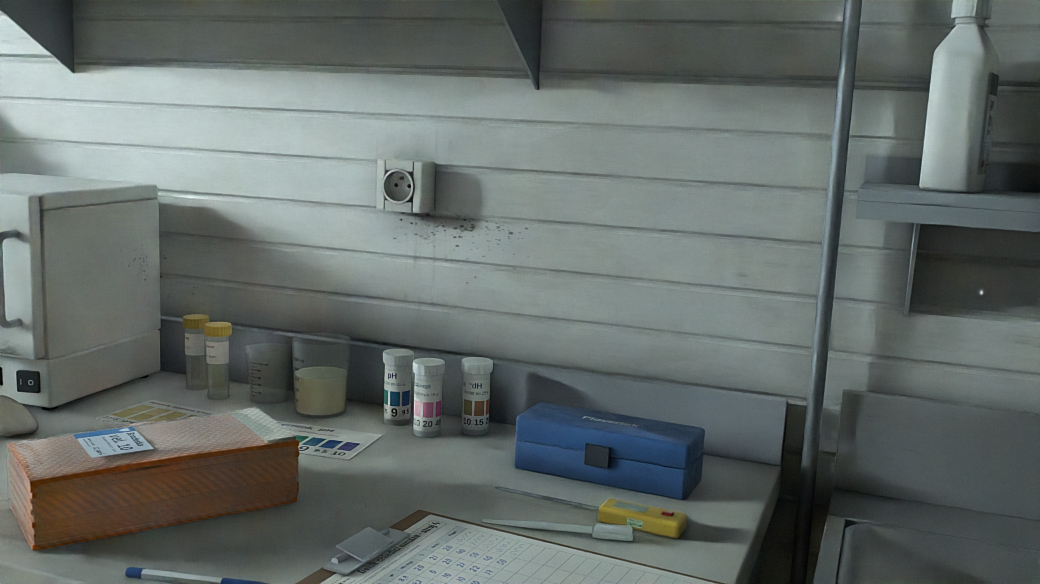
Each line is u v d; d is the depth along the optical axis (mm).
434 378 1267
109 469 935
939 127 1039
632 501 1095
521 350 1357
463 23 1322
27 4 1454
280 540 959
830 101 1177
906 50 1141
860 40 1156
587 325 1323
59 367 1311
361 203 1409
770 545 1280
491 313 1368
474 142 1338
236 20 1440
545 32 1283
